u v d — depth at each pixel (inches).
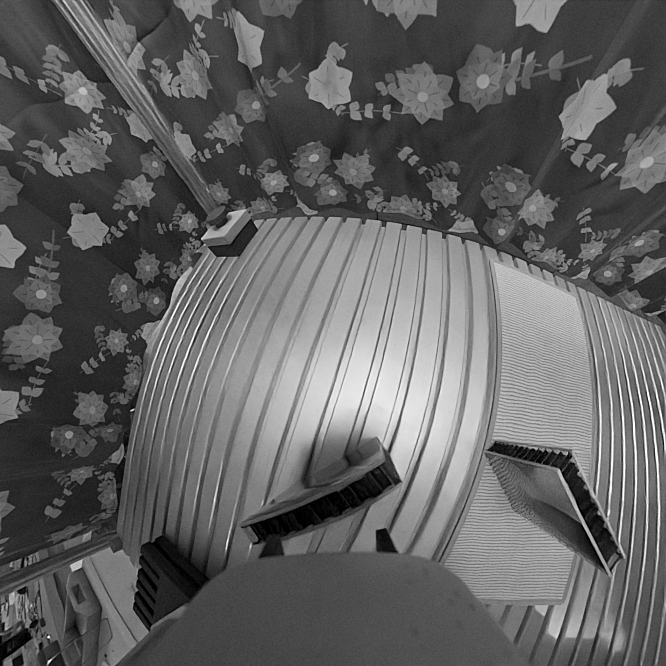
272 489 6.78
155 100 3.54
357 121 5.53
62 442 3.97
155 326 10.95
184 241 12.01
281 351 8.58
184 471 7.02
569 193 3.82
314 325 8.76
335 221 11.25
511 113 2.84
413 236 9.88
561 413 4.97
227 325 9.66
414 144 6.10
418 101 4.02
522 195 5.22
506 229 7.40
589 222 4.14
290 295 9.58
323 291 9.34
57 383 4.13
